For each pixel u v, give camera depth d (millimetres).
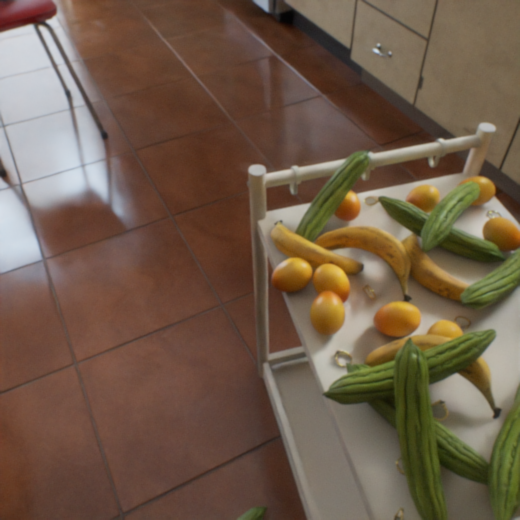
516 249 738
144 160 1749
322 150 1765
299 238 717
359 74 2095
